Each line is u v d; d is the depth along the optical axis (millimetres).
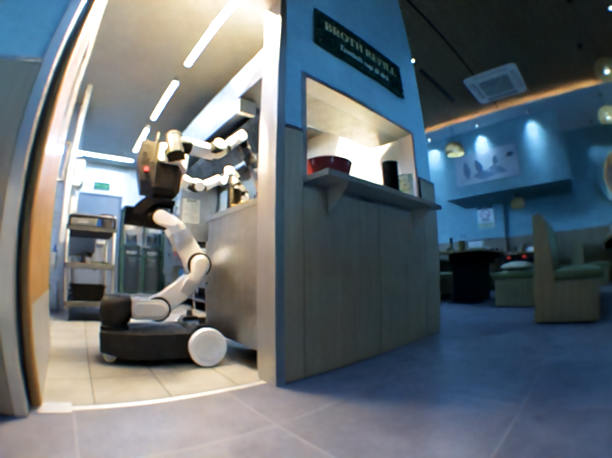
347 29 1858
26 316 707
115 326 1399
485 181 5587
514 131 5092
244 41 2750
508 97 4516
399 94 2179
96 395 909
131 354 1319
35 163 767
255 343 1404
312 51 1626
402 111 2217
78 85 1493
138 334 1357
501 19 2793
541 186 4856
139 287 6142
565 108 4318
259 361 1314
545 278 2004
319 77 1634
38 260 934
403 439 727
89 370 1157
